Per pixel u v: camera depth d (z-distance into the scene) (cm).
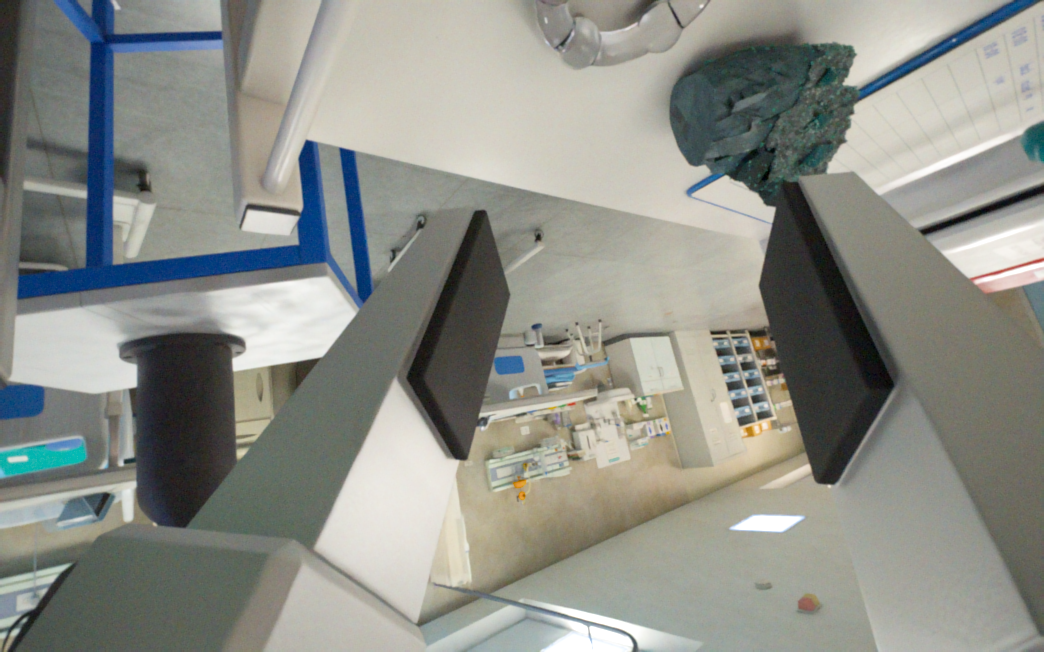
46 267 169.7
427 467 5.3
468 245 6.3
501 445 501.6
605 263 321.4
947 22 26.4
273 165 19.4
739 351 835.2
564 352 535.8
